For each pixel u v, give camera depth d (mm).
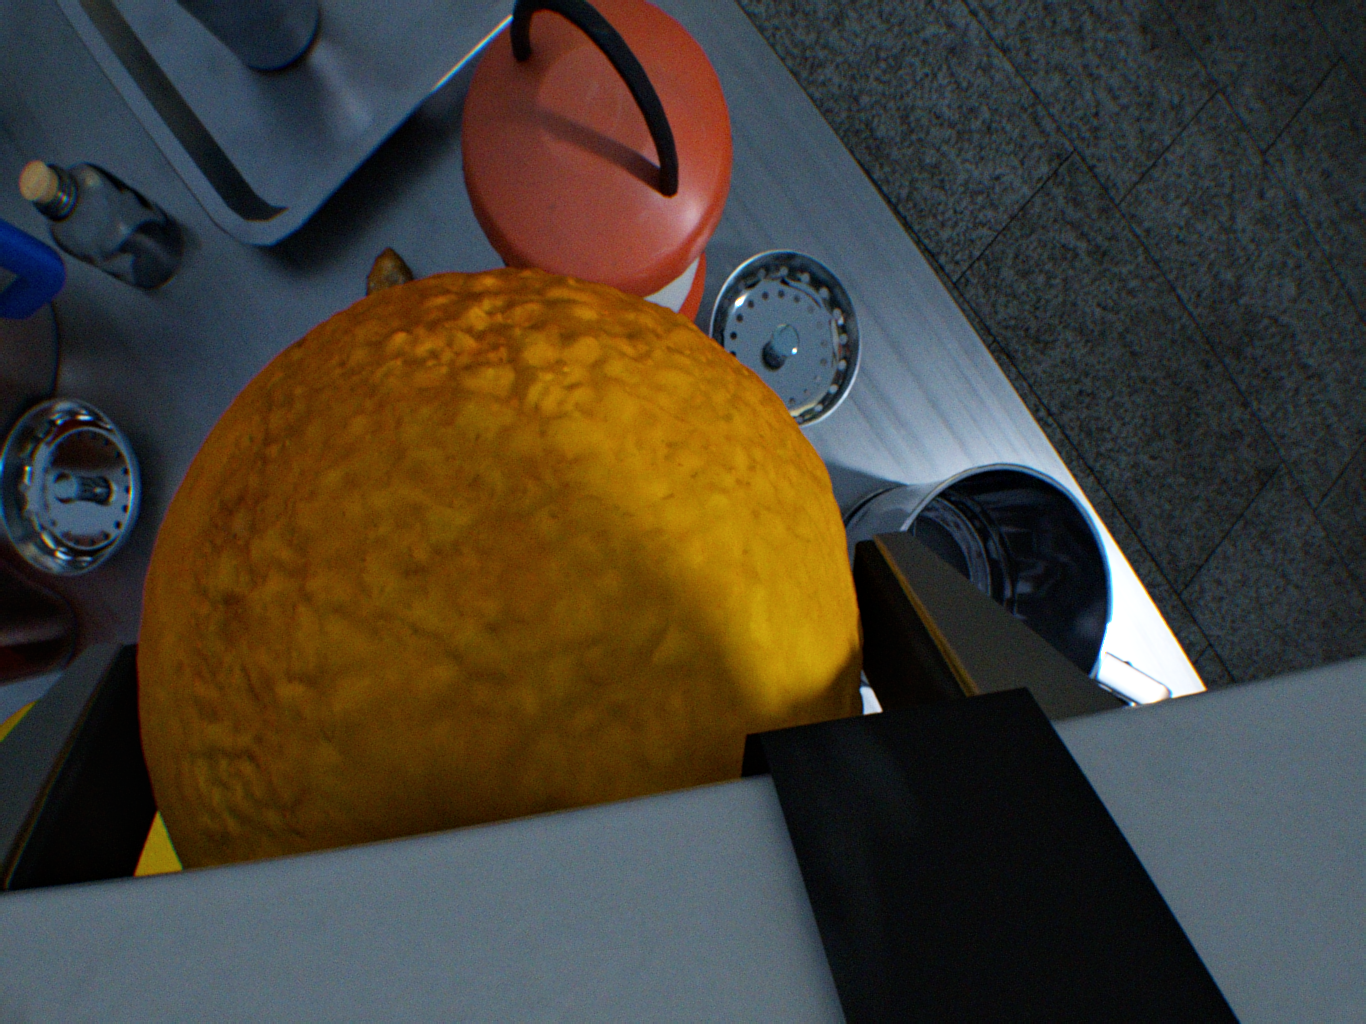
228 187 373
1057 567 363
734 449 58
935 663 65
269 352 396
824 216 420
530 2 195
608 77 231
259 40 349
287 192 388
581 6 185
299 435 51
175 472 395
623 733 51
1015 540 394
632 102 232
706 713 53
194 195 357
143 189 380
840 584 66
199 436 395
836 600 63
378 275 372
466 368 53
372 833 51
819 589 61
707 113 245
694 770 53
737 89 409
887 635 73
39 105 367
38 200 287
